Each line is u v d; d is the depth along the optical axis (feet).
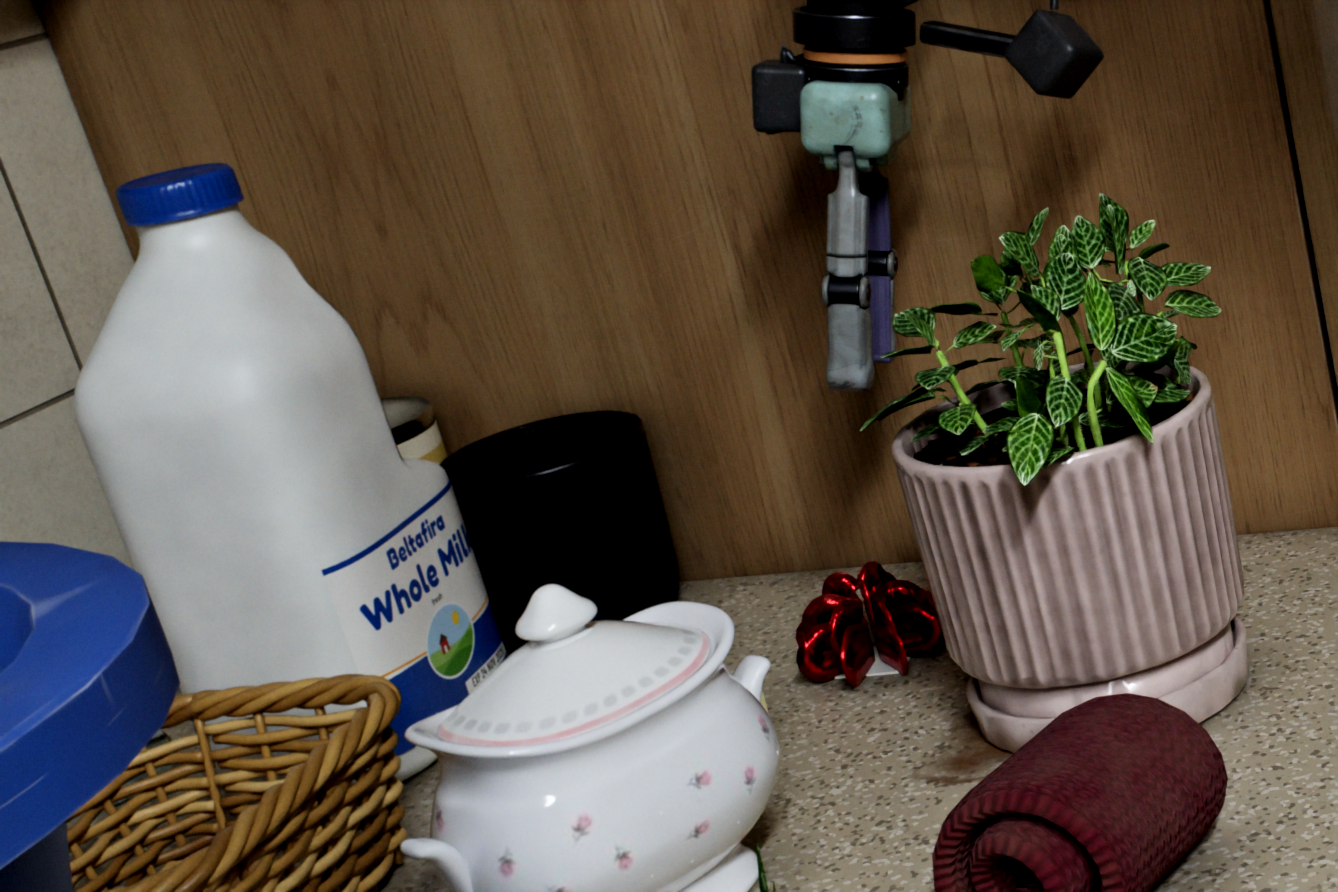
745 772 2.511
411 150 3.437
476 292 3.507
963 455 2.769
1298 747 2.701
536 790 2.361
